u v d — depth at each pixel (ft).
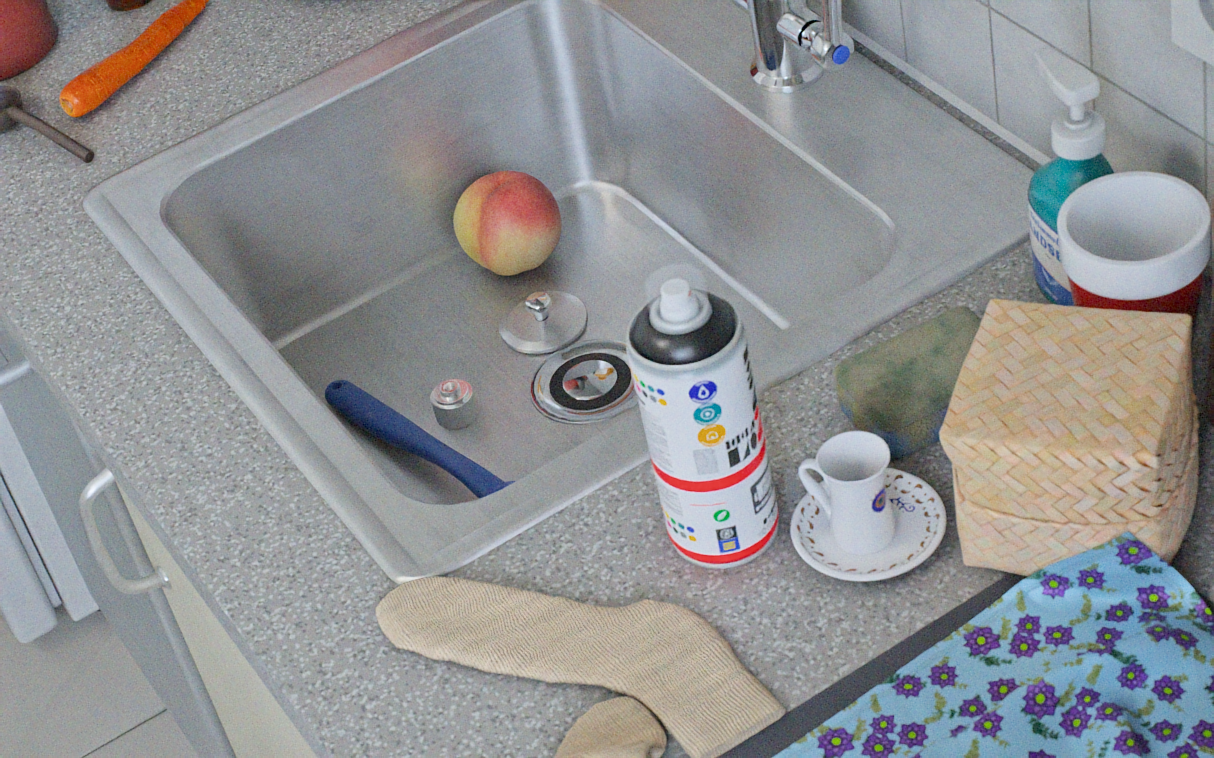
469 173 6.187
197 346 5.275
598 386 5.761
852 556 4.439
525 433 5.701
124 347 5.320
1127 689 4.105
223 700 6.766
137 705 8.623
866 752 4.117
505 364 5.898
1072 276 4.441
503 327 5.970
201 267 5.478
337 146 5.944
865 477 4.435
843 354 4.874
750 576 4.473
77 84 5.982
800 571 4.459
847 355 4.869
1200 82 4.563
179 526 4.859
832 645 4.313
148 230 5.614
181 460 5.006
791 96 5.539
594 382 5.773
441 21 6.035
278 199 5.927
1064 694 4.086
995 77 5.218
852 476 4.437
